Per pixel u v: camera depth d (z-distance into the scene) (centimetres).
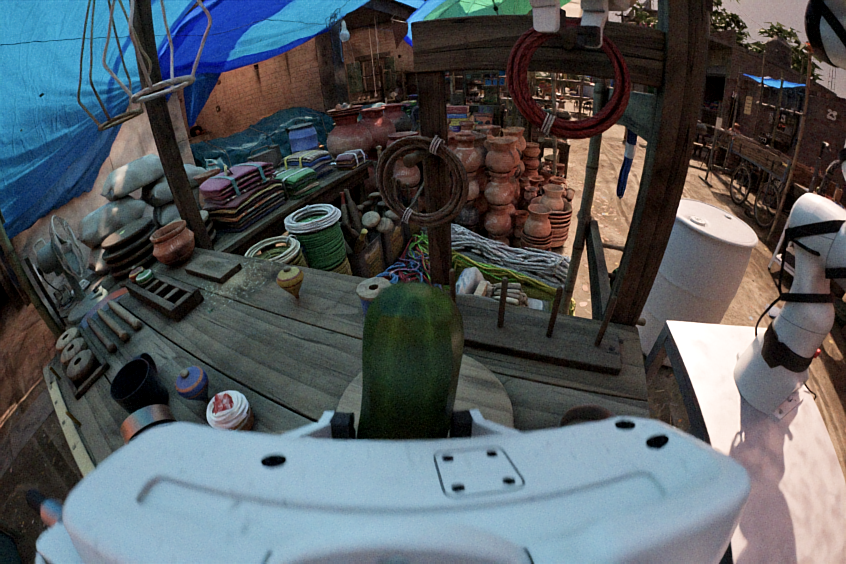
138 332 56.4
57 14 40.8
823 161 197.0
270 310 60.4
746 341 50.0
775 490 23.9
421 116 44.9
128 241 101.2
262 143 334.0
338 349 50.8
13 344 161.7
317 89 436.0
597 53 30.1
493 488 7.3
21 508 50.1
